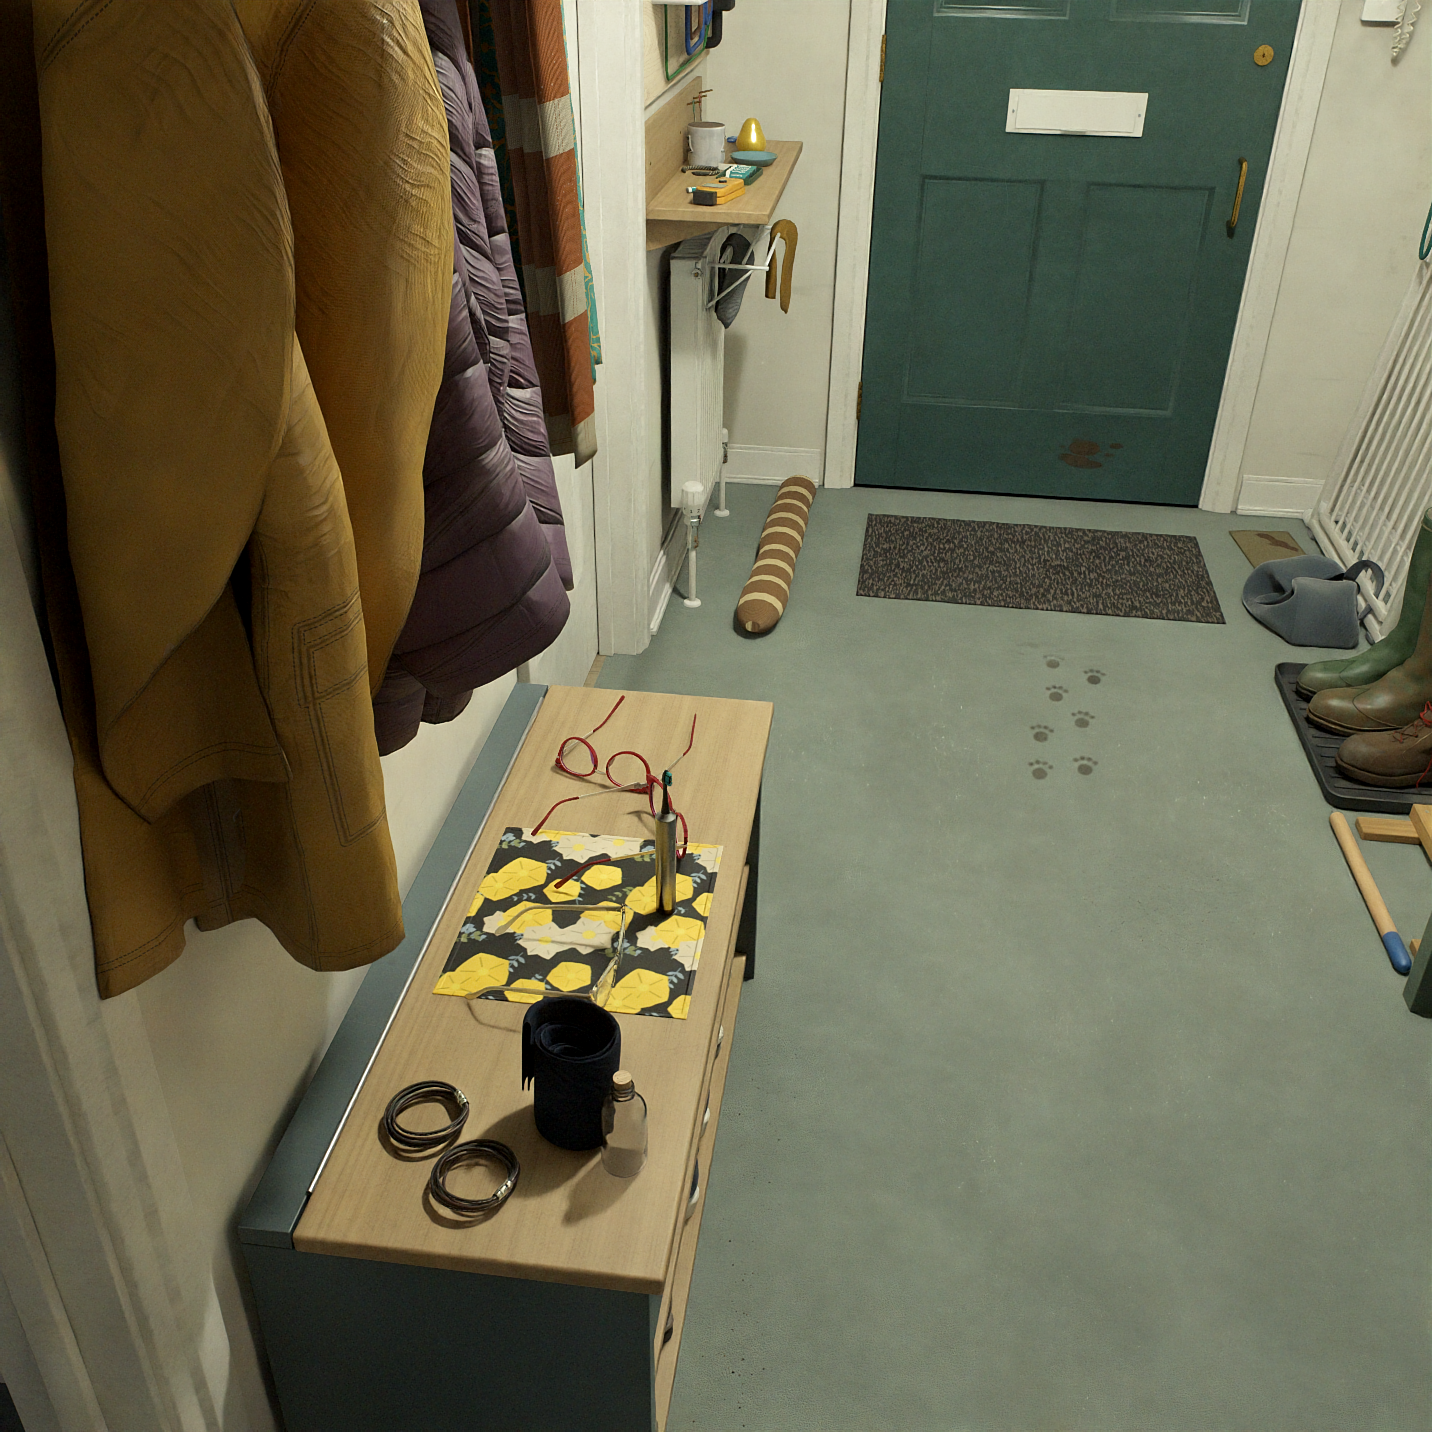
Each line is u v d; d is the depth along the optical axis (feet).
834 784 8.350
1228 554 11.267
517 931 4.783
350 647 2.909
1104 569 10.963
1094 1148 5.997
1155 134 10.632
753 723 5.976
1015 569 10.938
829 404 11.961
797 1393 5.013
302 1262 3.782
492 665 3.694
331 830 3.130
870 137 10.861
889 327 11.630
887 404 11.966
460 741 5.635
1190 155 10.675
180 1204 3.379
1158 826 8.033
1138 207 10.948
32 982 2.786
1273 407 11.556
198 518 2.545
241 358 2.485
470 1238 3.718
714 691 9.269
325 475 2.685
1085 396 11.756
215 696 2.957
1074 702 9.219
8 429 2.580
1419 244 10.782
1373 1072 6.404
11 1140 3.008
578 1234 3.734
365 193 2.810
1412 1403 5.016
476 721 5.844
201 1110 3.590
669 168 9.198
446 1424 4.089
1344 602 9.878
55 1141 2.990
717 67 10.777
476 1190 3.853
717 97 10.887
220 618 2.822
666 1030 4.393
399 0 2.727
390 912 3.424
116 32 2.234
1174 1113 6.173
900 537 11.431
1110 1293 5.386
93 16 2.221
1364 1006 6.778
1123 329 11.437
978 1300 5.350
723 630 10.011
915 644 9.875
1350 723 8.791
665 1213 3.797
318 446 2.656
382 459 3.044
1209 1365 5.132
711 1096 5.998
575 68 7.702
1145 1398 5.017
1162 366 11.548
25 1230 3.110
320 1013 4.357
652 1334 3.807
